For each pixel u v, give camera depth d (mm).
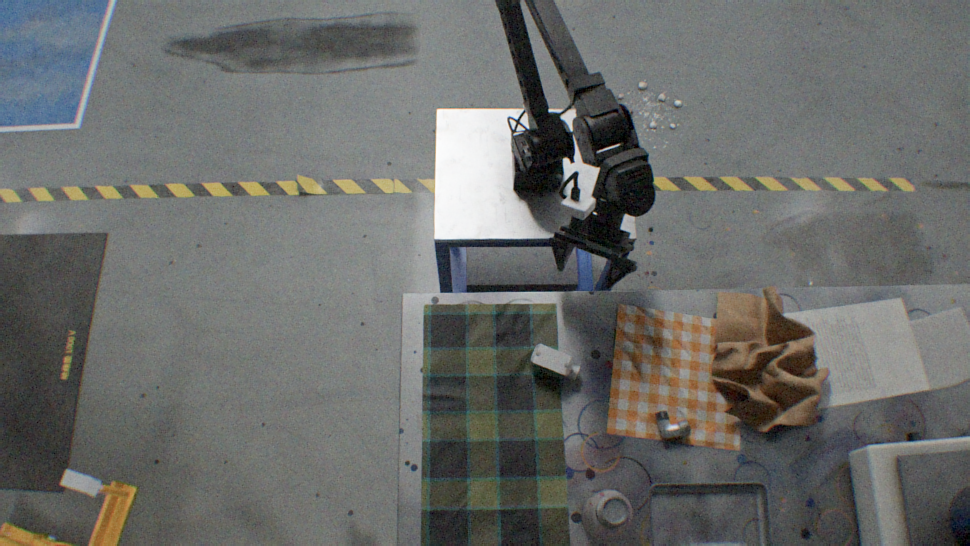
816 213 2274
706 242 2223
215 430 1960
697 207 2271
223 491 1895
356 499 1899
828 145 2379
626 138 1042
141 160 2296
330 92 2412
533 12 1061
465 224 1435
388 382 2028
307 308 2109
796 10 2618
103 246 2166
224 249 2177
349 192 2261
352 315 2104
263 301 2114
